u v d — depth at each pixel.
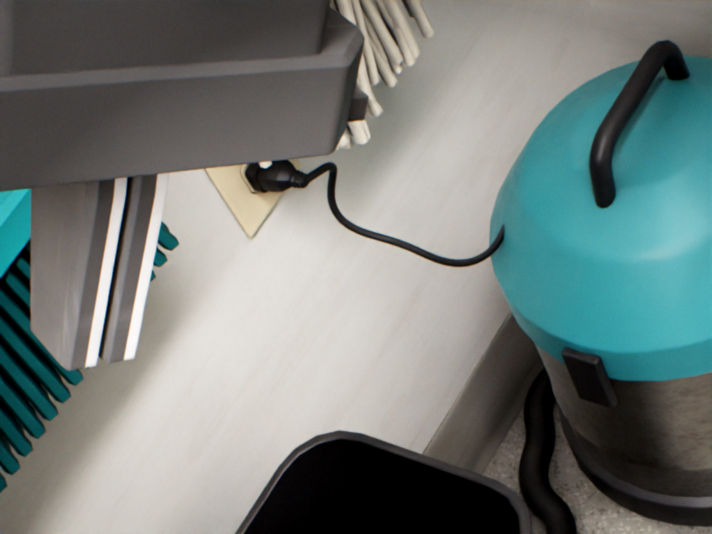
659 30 1.558
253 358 1.304
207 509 1.317
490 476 1.667
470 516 1.240
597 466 1.497
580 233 1.225
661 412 1.325
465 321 1.571
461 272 1.535
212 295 1.235
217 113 0.327
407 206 1.421
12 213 0.927
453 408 1.601
